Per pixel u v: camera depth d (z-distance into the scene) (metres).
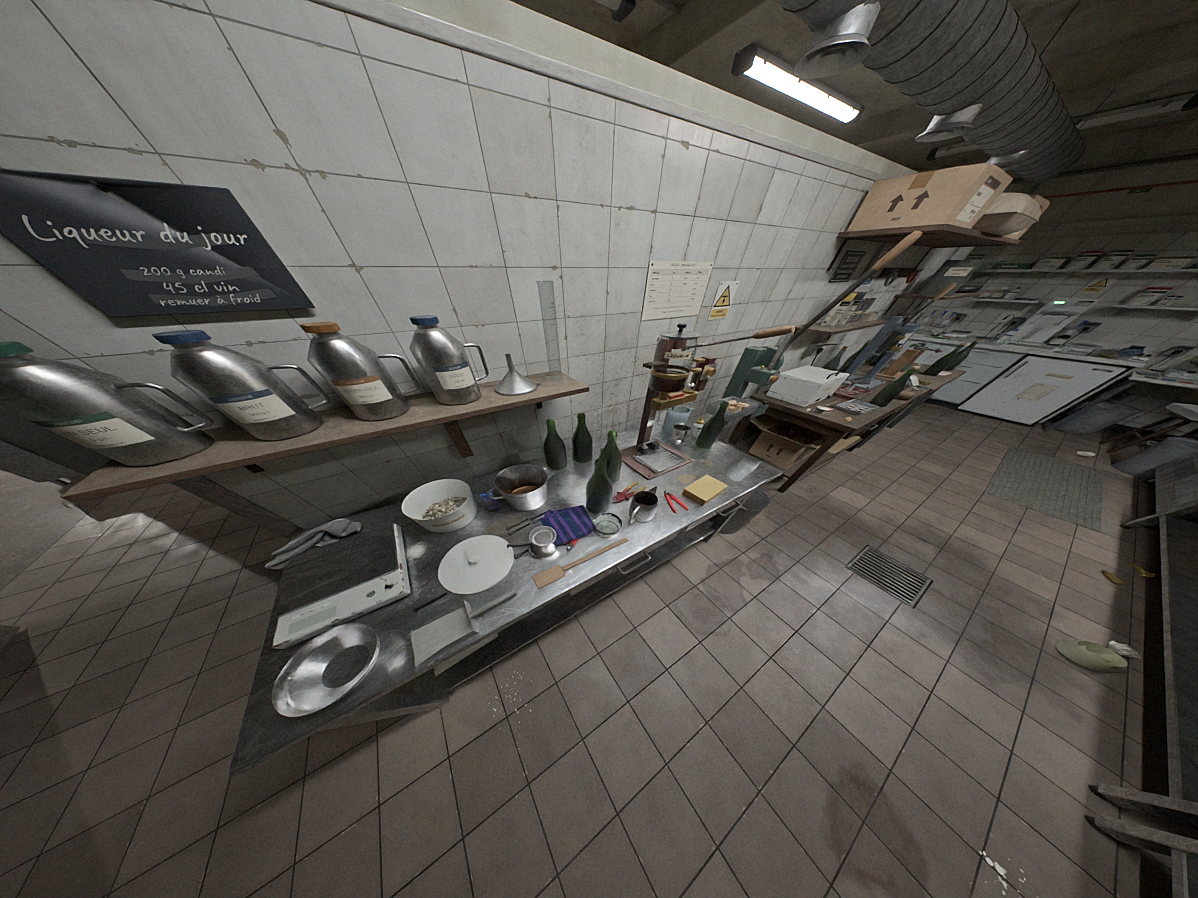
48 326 0.414
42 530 1.733
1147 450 2.125
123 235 0.389
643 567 1.328
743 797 0.850
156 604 1.346
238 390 0.461
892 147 2.450
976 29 0.810
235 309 0.483
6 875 0.742
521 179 0.562
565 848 0.775
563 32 0.466
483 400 0.710
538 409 1.007
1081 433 2.695
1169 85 1.634
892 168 1.071
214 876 0.740
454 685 0.951
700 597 1.370
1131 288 2.412
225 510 1.876
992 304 2.997
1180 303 2.290
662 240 0.802
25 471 1.954
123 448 0.439
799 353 1.791
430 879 0.736
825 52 0.756
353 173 0.456
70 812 0.828
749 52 1.325
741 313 1.213
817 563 1.528
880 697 1.048
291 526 0.830
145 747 0.941
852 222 1.126
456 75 0.441
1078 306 2.565
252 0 0.334
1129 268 2.323
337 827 0.805
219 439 0.547
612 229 0.714
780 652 1.172
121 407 0.421
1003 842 0.782
